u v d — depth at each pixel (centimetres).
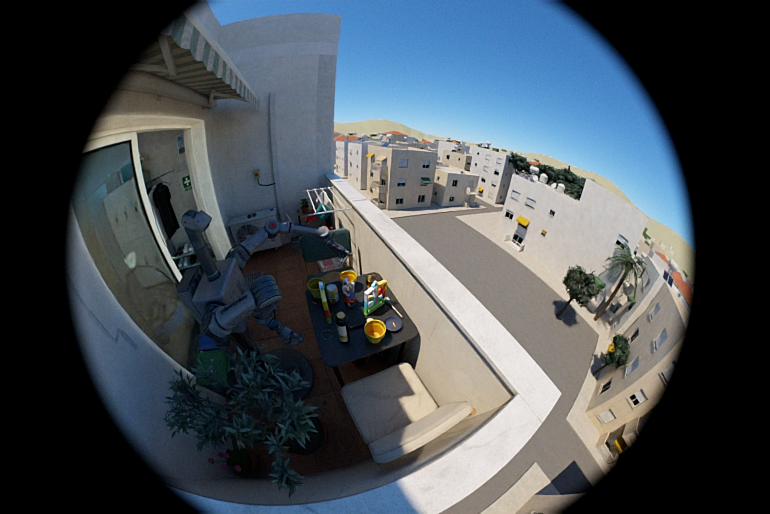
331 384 126.8
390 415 77.1
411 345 113.8
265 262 244.7
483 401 57.3
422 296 91.4
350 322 98.8
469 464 24.3
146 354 35.1
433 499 16.9
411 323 100.3
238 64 103.2
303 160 229.1
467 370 66.6
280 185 232.6
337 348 85.2
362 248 163.9
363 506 15.9
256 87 138.2
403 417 76.1
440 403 90.5
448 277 86.7
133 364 22.8
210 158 150.1
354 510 14.6
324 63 153.9
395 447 41.2
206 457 31.0
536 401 35.3
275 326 74.9
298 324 171.2
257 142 184.7
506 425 31.8
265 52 109.6
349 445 86.5
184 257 201.2
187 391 27.8
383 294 106.3
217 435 24.8
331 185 233.7
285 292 203.7
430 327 89.5
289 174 231.4
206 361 80.9
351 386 90.3
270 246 244.7
